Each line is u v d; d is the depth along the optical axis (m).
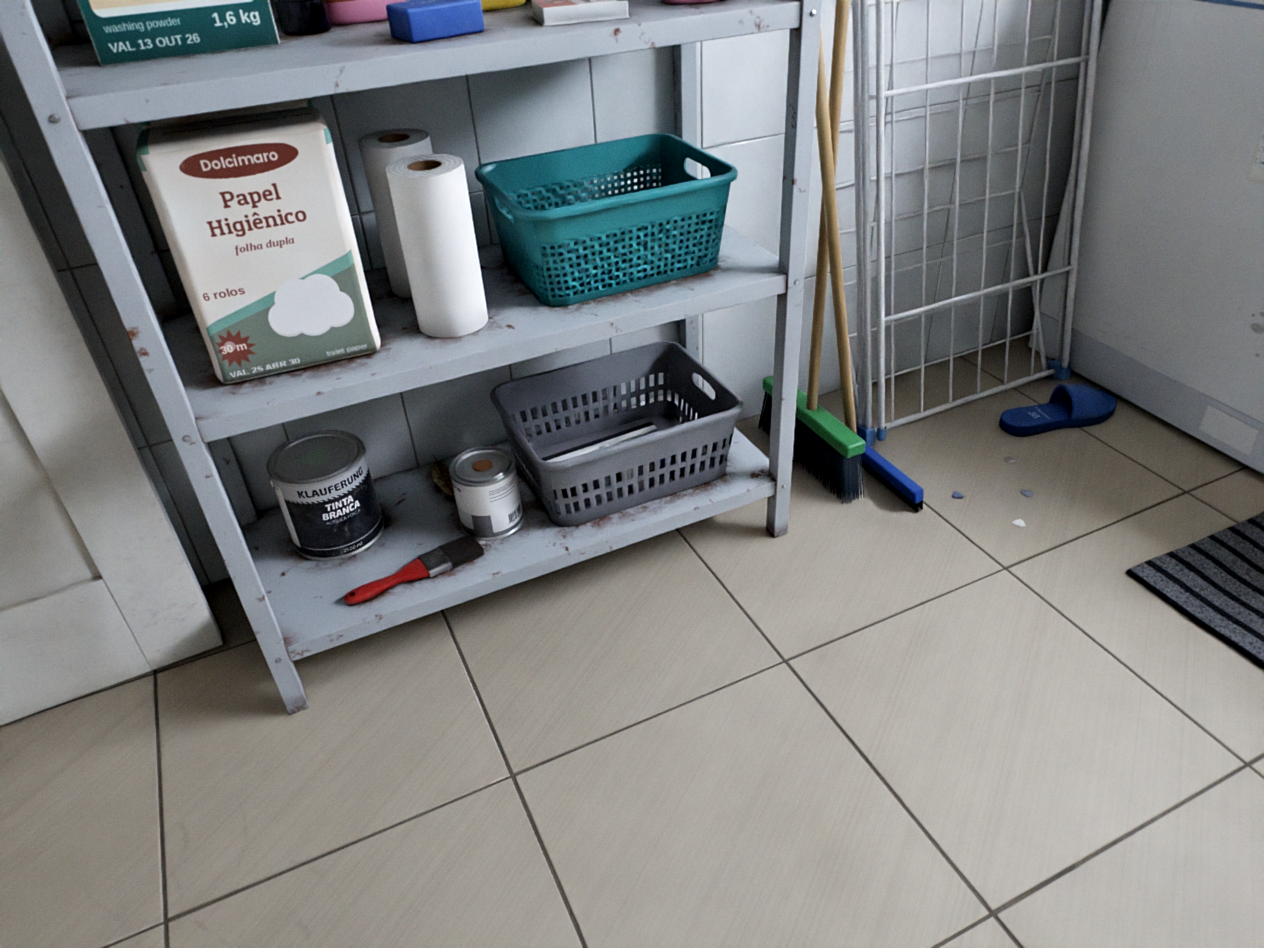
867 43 1.533
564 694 1.379
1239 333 1.683
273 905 1.124
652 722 1.328
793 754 1.273
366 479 1.444
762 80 1.582
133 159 1.228
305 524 1.415
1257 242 1.605
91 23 0.959
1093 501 1.706
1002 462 1.819
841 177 1.765
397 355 1.194
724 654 1.431
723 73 1.543
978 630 1.450
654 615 1.508
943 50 1.717
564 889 1.125
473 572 1.420
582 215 1.217
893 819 1.185
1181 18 1.613
